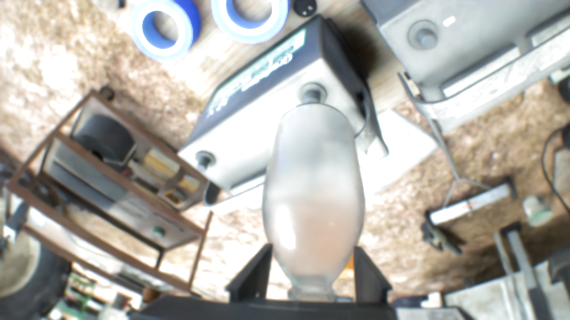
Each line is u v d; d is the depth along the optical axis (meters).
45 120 1.731
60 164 1.296
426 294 3.349
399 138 1.534
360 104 0.350
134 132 1.539
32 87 1.515
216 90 0.519
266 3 0.424
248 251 2.734
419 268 2.737
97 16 1.169
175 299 0.078
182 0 0.407
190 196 1.926
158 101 1.528
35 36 1.242
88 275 4.788
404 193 1.873
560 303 1.457
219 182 0.441
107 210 1.556
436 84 0.282
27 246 1.992
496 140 1.453
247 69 0.464
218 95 0.478
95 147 1.406
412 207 1.978
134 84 1.455
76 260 1.332
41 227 1.123
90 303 6.220
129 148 1.548
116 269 1.357
